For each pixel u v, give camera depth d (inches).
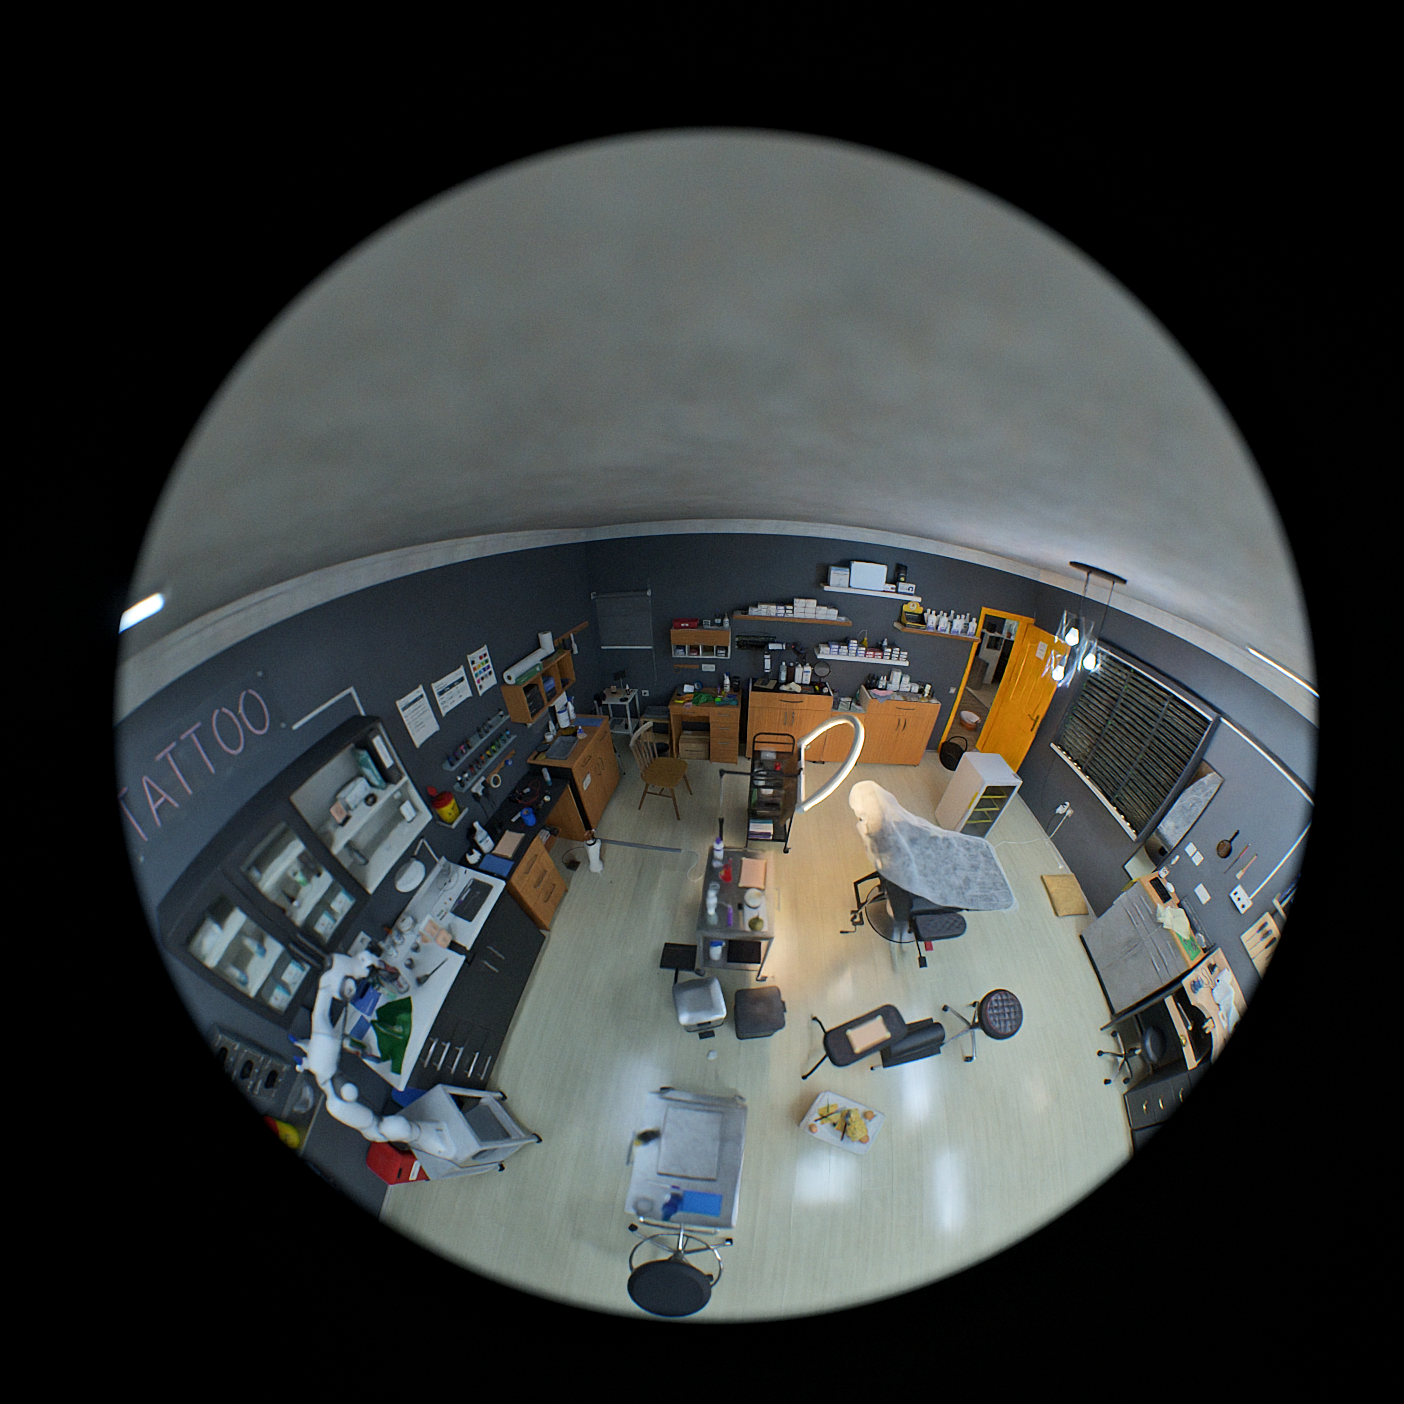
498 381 6.88
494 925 59.07
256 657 20.91
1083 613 82.55
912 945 78.59
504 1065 47.82
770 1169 31.71
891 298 3.42
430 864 60.29
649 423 14.68
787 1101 46.41
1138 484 5.75
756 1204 24.04
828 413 12.43
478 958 51.69
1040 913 75.59
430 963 42.87
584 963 77.52
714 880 69.50
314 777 32.70
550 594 109.49
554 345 5.73
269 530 7.63
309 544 14.92
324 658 34.39
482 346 4.58
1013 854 100.05
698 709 143.12
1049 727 109.14
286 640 26.16
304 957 18.24
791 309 4.75
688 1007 57.35
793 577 127.81
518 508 38.85
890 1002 65.02
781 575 128.01
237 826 15.46
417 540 41.00
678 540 124.66
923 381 7.16
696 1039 61.24
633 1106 45.12
